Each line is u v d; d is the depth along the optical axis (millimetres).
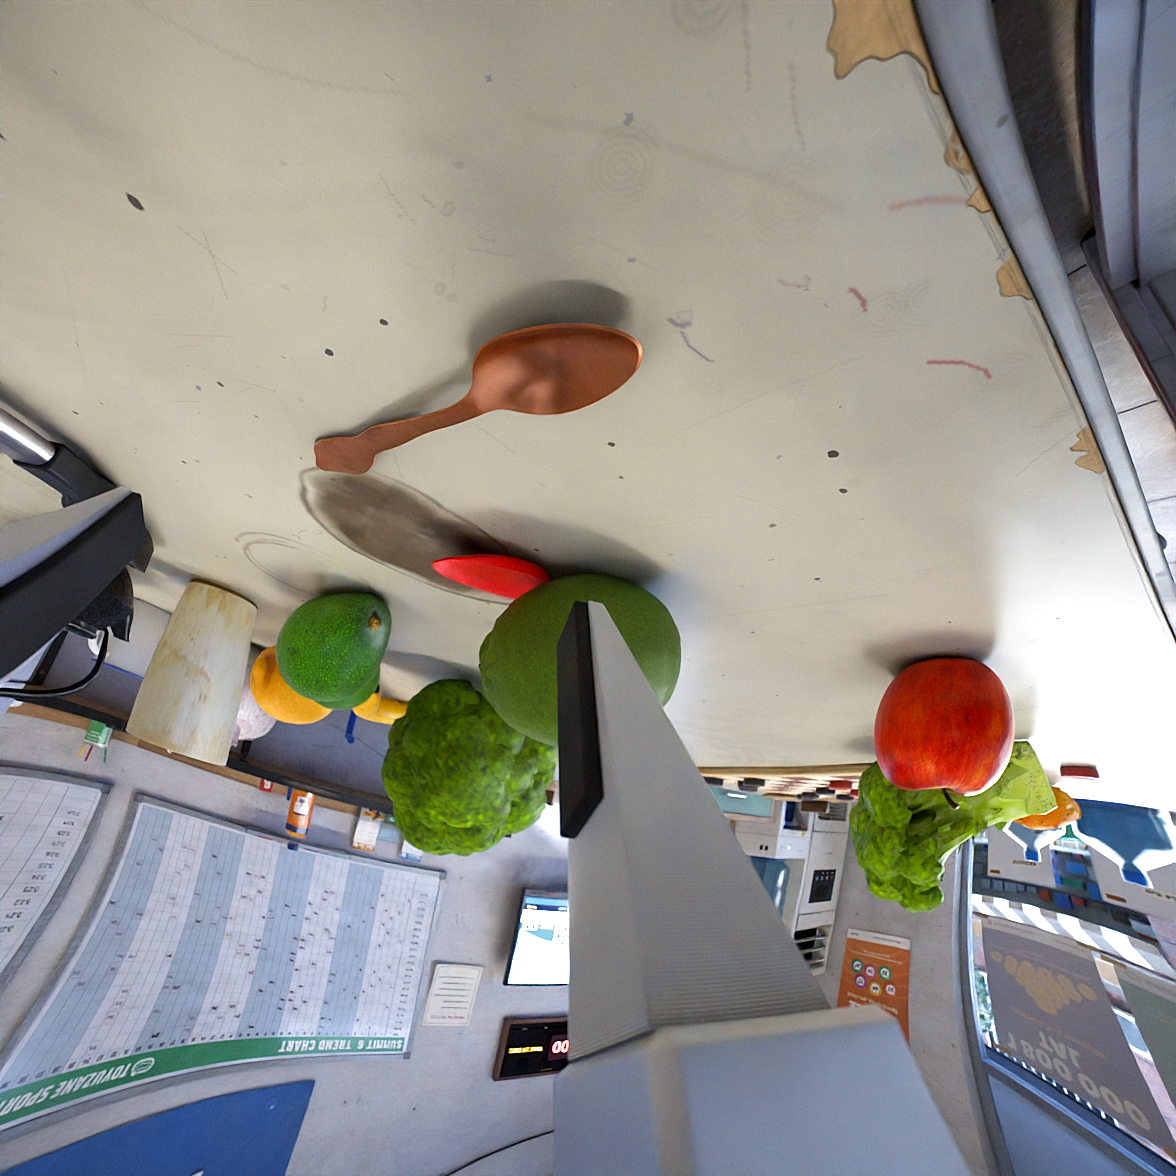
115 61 60
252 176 71
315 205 76
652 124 58
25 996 1199
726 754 582
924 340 79
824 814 3029
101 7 56
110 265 91
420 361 113
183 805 1508
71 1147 1201
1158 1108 1709
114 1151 1229
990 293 66
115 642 463
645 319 93
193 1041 1328
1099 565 121
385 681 551
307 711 459
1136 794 507
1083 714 253
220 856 1519
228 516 217
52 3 57
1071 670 195
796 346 90
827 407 102
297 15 52
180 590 388
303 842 1680
